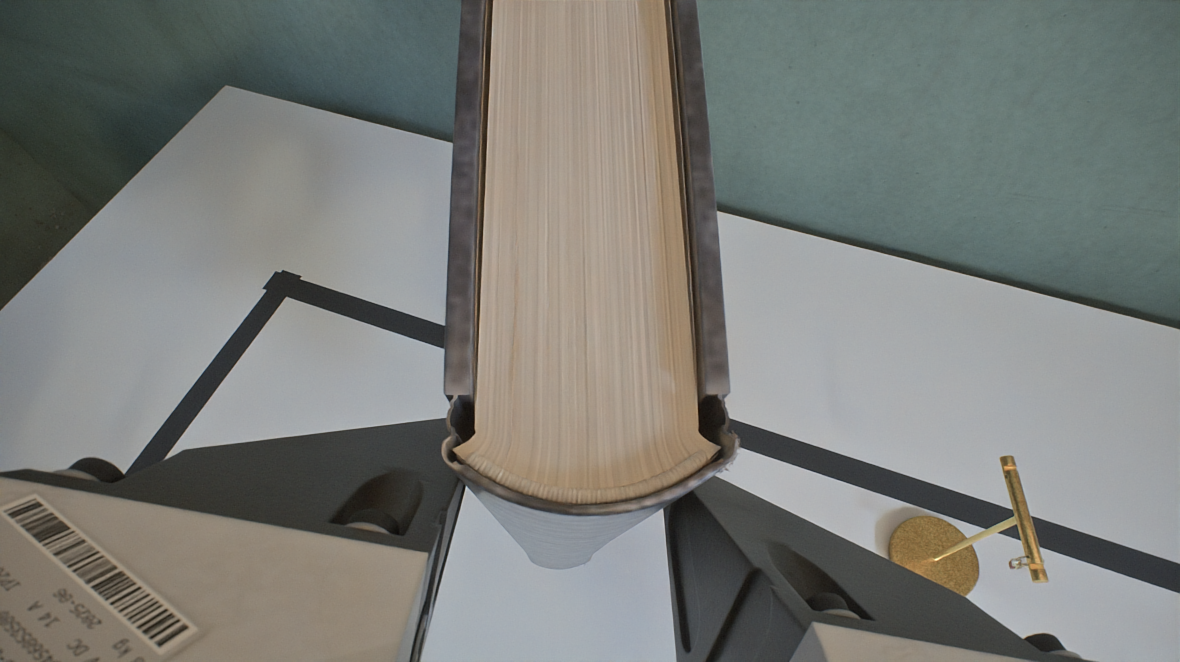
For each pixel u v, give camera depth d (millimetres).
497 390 76
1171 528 397
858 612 72
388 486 79
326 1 579
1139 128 405
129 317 503
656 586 389
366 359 477
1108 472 416
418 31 567
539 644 375
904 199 518
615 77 94
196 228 549
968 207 501
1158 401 440
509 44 94
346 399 461
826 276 503
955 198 499
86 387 472
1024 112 424
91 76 847
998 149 453
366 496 75
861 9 410
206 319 500
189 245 539
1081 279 517
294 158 589
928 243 546
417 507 74
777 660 67
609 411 76
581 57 94
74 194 1244
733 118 516
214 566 51
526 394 76
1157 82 380
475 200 82
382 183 569
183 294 513
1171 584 380
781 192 561
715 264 80
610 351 78
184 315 503
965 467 421
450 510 79
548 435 74
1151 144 411
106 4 706
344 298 506
